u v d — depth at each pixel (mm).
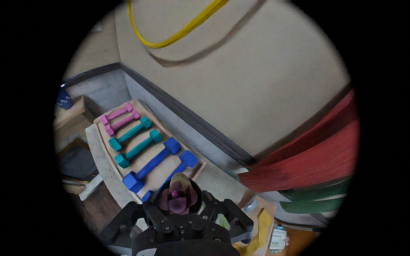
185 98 267
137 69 326
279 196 293
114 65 365
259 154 230
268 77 116
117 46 295
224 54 131
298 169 86
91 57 193
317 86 69
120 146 236
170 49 176
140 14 113
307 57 58
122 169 220
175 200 97
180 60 186
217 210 87
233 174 397
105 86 404
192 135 384
